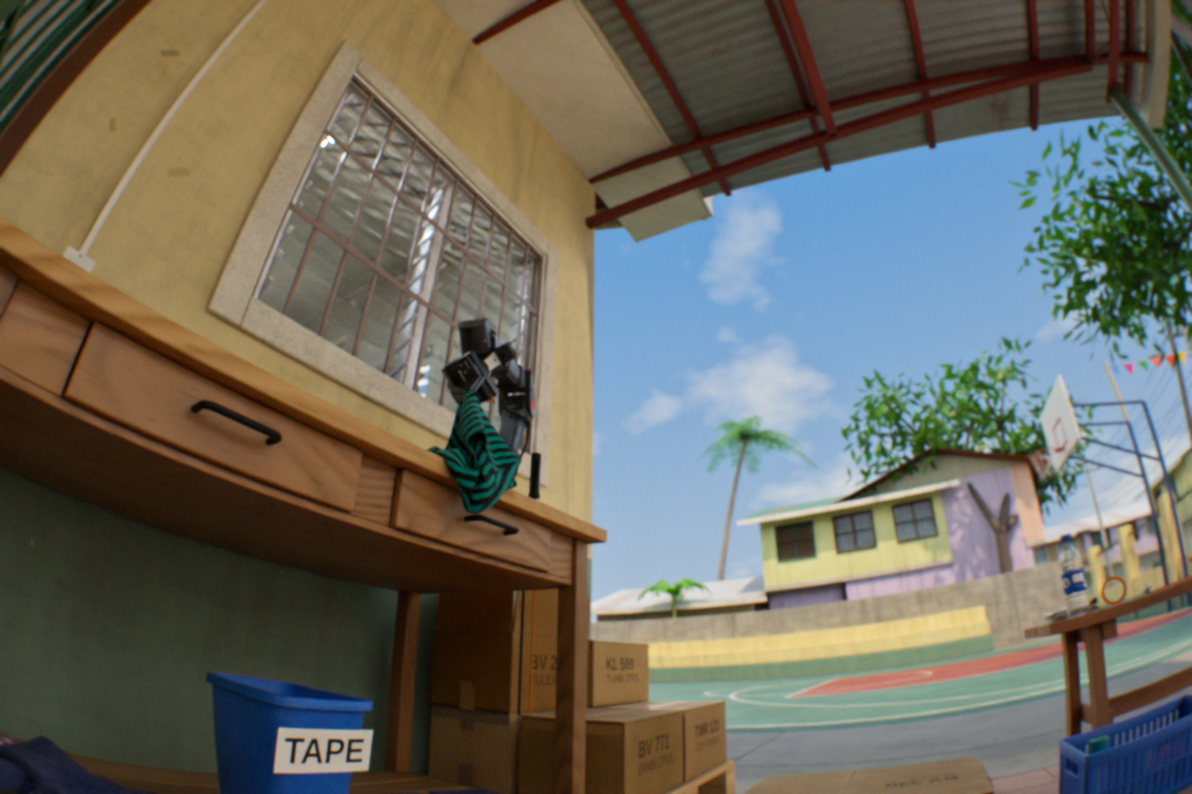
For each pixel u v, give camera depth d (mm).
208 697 897
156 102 1033
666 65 2558
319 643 1171
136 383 474
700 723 1427
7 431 470
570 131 2947
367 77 1716
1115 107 2034
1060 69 1877
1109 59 1580
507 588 1177
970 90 2119
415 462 775
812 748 2280
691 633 16618
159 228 1030
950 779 984
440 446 1712
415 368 1756
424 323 1802
